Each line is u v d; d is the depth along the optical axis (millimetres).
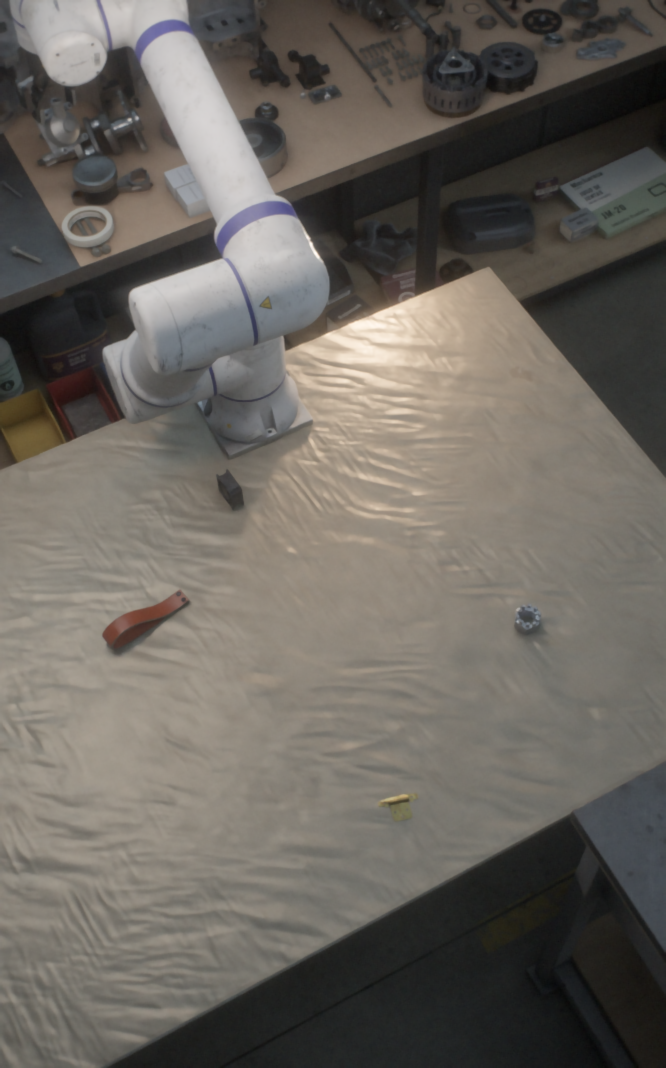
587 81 2906
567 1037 2720
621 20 2985
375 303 3608
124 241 2646
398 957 2821
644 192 3787
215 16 2865
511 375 2723
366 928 2857
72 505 2574
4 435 3281
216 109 1968
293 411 2633
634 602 2414
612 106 3988
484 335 2786
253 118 2757
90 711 2326
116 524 2546
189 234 2683
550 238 3725
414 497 2560
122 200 2712
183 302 1815
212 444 2647
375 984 2796
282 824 2199
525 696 2316
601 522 2514
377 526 2525
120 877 2157
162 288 1827
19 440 3376
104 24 2038
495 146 3873
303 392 2715
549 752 2256
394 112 2839
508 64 2850
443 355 2759
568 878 2910
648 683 2322
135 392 2336
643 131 3964
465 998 2769
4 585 2477
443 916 2866
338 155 2768
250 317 1841
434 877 2141
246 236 1876
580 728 2279
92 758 2276
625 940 2640
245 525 2535
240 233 1881
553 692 2318
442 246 3721
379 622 2408
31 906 2135
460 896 2890
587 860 2137
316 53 2959
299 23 3021
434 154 3000
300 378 2736
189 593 2454
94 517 2557
